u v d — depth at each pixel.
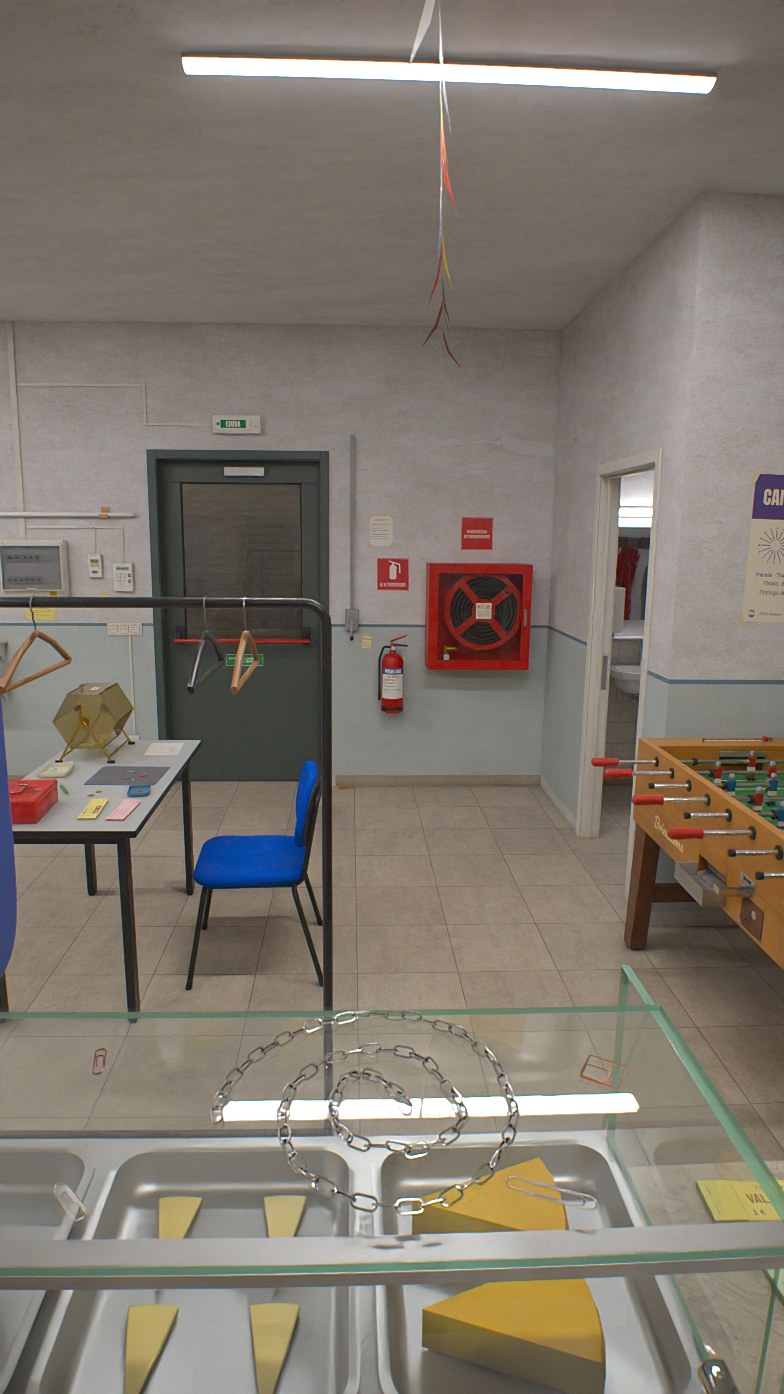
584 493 4.551
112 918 3.582
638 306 3.674
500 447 5.162
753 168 2.777
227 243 3.594
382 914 3.655
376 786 5.544
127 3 1.932
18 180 2.931
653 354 3.495
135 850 4.365
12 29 2.028
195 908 3.692
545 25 2.011
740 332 3.081
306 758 5.617
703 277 3.037
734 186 2.926
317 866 4.184
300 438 5.104
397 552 5.265
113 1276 0.385
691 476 3.180
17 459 5.049
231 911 3.667
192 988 3.033
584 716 4.510
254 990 3.026
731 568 3.257
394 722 5.483
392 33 2.055
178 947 3.337
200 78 2.269
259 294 4.363
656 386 3.464
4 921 2.145
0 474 5.073
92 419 5.031
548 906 3.748
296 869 3.056
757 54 2.106
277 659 5.476
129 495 5.129
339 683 5.416
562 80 2.209
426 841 4.545
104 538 5.175
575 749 4.730
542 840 4.574
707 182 2.900
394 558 5.271
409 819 4.899
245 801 5.200
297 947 3.351
